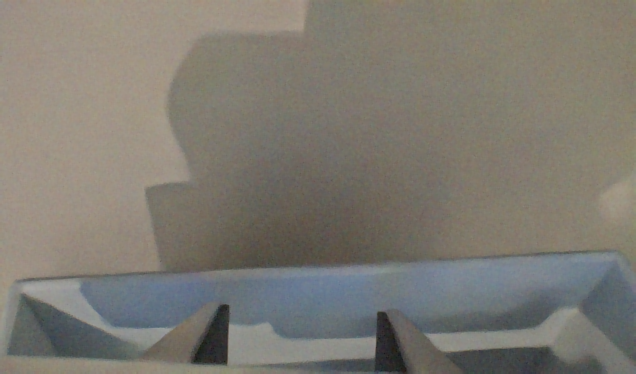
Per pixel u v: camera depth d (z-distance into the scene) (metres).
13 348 0.129
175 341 0.105
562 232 0.260
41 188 0.191
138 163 0.189
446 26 0.168
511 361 0.193
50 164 0.184
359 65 0.173
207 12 0.153
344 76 0.176
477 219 0.243
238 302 0.148
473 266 0.147
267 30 0.160
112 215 0.206
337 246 0.242
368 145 0.200
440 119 0.196
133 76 0.164
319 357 0.176
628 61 0.189
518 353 0.189
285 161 0.199
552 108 0.200
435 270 0.146
